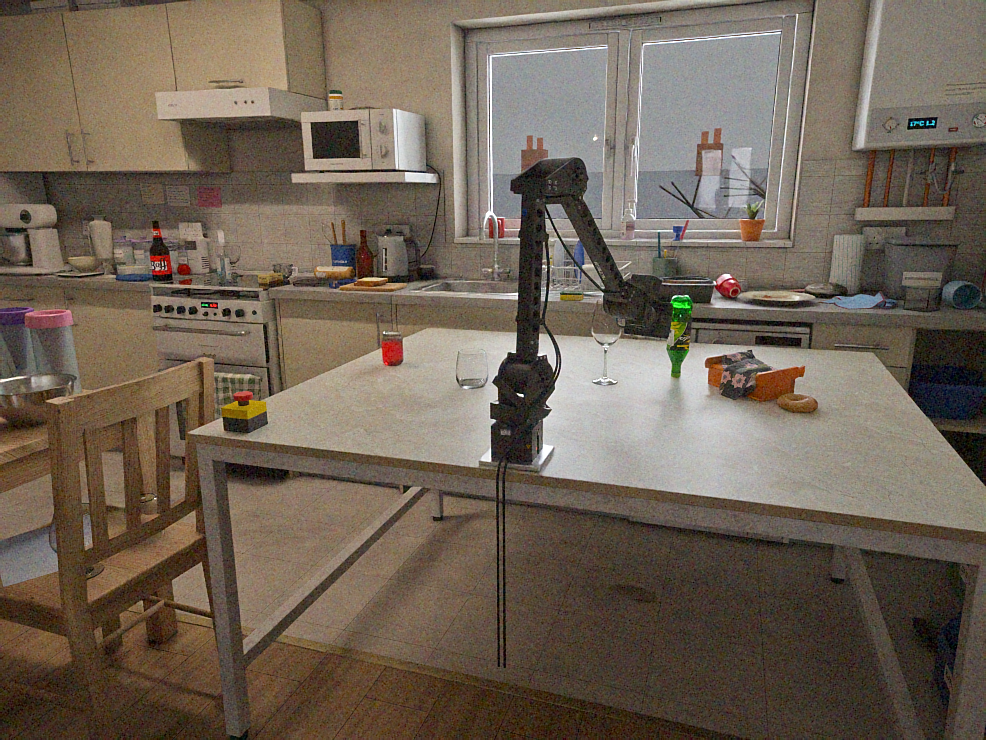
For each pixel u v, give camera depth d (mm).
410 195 3395
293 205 3612
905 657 2049
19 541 1809
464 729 1775
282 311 3125
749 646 2091
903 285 2595
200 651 2090
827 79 2747
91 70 3433
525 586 2405
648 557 2591
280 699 1888
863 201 2758
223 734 1774
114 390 1486
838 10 2687
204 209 3790
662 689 1912
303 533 2795
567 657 2041
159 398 1589
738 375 1794
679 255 3062
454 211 3351
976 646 1139
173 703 1883
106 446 1905
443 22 3163
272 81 3143
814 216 2862
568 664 2012
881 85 2452
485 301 2766
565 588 2392
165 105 3184
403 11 3209
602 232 3319
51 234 3624
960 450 2807
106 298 3426
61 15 3413
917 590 2385
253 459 1523
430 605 2300
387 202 3442
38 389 1872
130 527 1600
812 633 2153
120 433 1945
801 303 2559
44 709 1877
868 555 2608
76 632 1513
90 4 3431
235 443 1516
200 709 1859
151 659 2060
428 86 3251
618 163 3225
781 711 1836
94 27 3370
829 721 1804
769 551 2634
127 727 1805
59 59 3476
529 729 1774
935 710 1848
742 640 2118
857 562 2129
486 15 3096
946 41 2370
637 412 1669
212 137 3547
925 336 2826
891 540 1141
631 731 1767
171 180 3813
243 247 3768
